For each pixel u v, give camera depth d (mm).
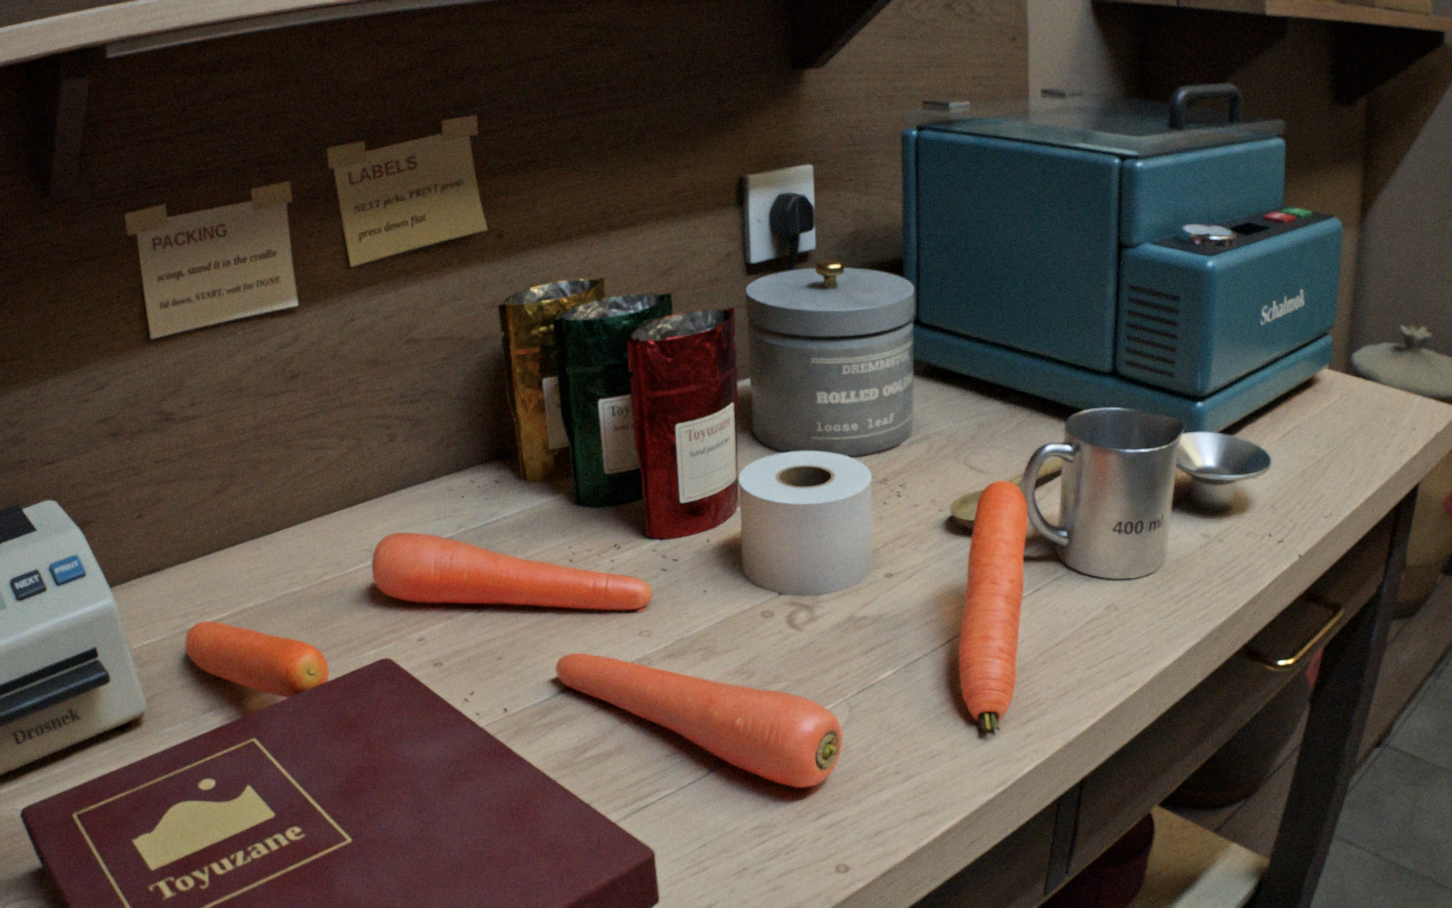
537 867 490
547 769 643
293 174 865
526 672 736
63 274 770
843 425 1007
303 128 860
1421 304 2199
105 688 652
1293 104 1928
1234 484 887
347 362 940
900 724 666
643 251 1096
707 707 632
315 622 801
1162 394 982
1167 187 966
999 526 724
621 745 662
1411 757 1844
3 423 767
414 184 932
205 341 857
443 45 913
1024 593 793
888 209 1285
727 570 848
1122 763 777
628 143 1052
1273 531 850
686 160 1098
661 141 1074
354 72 872
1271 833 1626
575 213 1038
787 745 595
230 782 544
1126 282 975
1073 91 1235
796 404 1010
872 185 1260
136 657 759
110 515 840
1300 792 1252
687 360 850
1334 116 2064
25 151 725
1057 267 1027
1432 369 1987
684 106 1079
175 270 825
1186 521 876
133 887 469
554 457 999
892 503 935
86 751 656
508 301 969
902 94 1252
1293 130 1948
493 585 795
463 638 776
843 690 702
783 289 1034
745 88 1117
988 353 1119
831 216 1234
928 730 659
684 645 758
